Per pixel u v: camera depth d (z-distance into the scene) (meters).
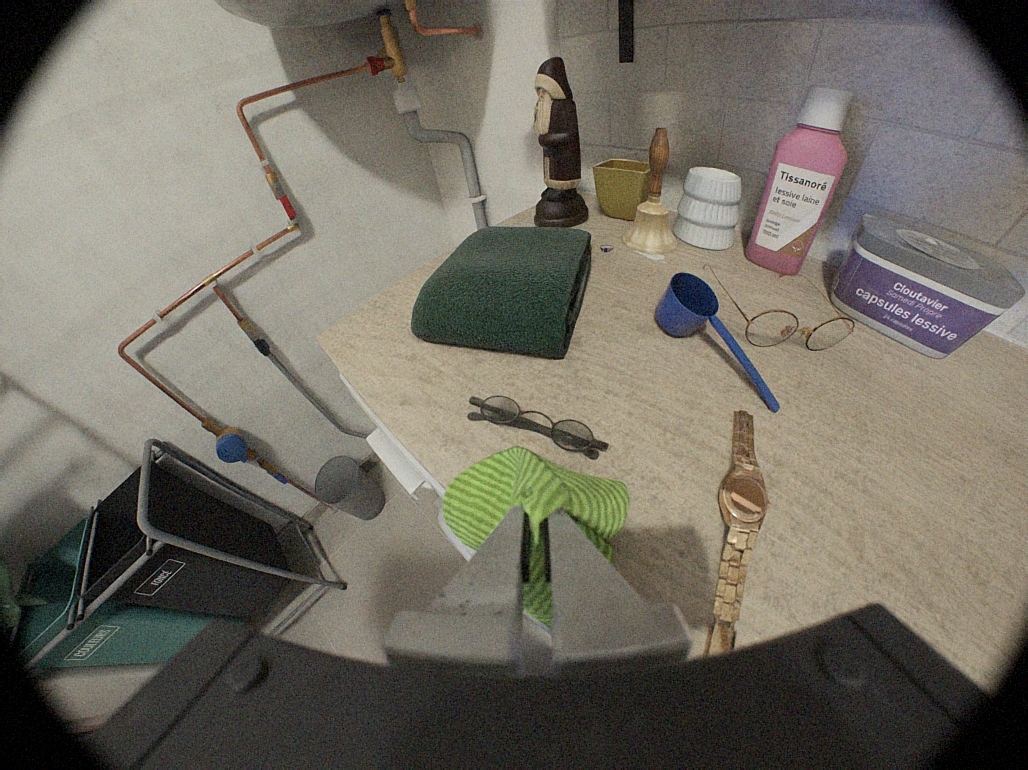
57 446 0.357
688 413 0.221
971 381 0.174
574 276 0.273
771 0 0.190
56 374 0.333
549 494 0.110
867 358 0.220
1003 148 0.128
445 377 0.280
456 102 0.617
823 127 0.194
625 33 0.313
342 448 1.085
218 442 0.634
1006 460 0.123
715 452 0.196
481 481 0.204
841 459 0.168
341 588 0.883
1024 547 0.088
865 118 0.206
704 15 0.242
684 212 0.372
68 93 0.208
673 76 0.324
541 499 0.108
